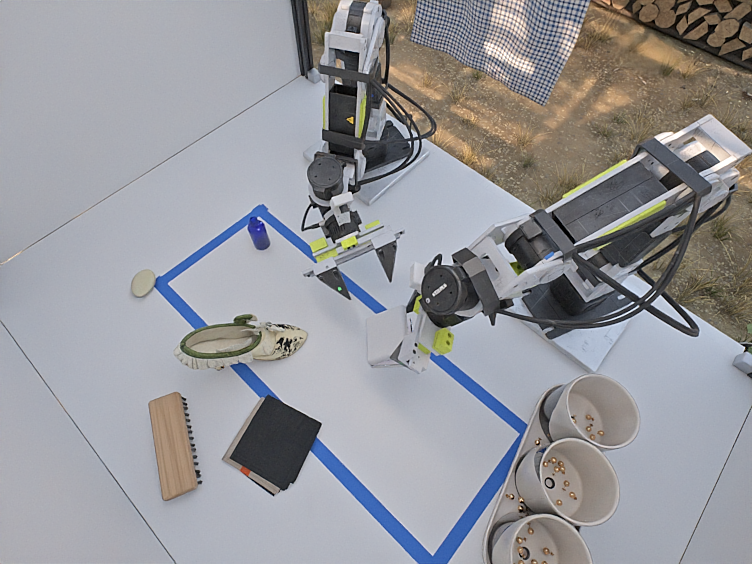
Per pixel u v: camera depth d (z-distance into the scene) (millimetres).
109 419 774
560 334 844
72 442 703
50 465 592
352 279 924
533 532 684
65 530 507
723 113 2504
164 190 1029
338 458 751
